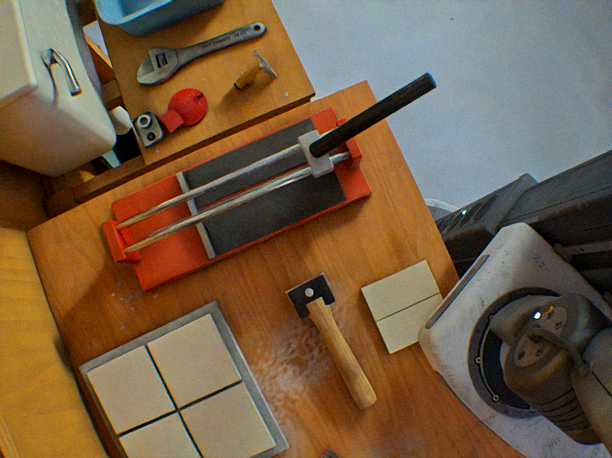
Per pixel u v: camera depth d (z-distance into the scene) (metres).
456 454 0.691
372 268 0.725
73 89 0.593
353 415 0.701
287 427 0.701
